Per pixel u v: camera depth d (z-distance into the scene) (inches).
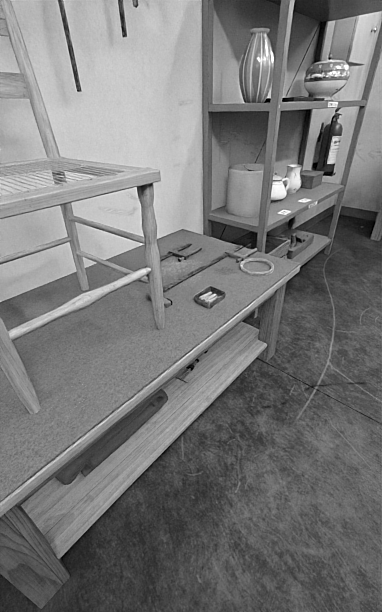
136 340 33.05
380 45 69.13
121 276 45.50
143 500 37.95
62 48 35.73
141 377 28.53
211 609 29.87
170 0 43.68
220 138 61.98
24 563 25.84
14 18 27.09
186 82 50.67
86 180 22.05
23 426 24.32
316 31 74.66
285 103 47.98
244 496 38.14
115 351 31.62
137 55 42.75
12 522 23.12
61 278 45.31
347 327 66.42
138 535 34.91
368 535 34.67
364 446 43.44
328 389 52.16
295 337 63.91
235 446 43.75
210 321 35.72
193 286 42.63
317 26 74.22
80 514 32.77
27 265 41.46
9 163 29.46
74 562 33.05
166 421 42.23
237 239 75.73
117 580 31.75
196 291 41.48
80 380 28.32
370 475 40.09
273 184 70.19
